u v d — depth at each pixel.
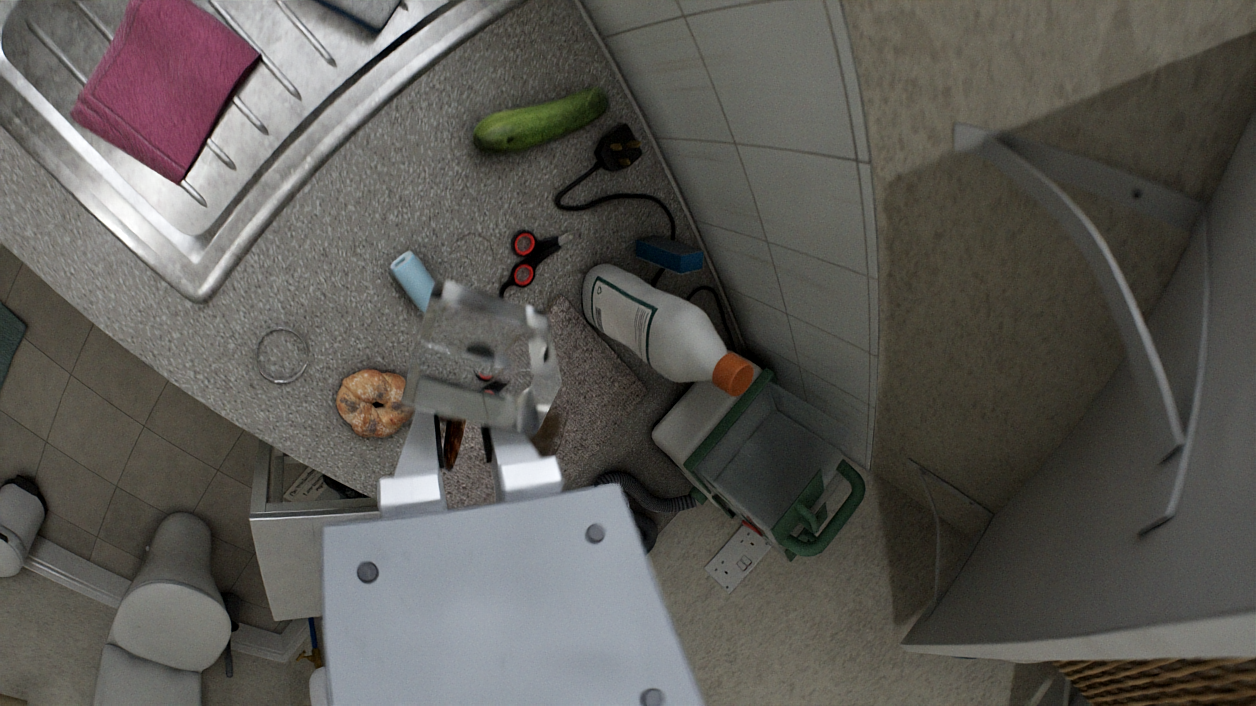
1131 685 0.094
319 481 1.352
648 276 0.629
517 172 0.451
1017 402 0.350
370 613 0.095
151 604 0.692
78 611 0.669
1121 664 0.099
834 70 0.265
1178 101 0.077
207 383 0.341
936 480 0.613
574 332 0.585
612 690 0.097
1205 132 0.072
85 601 0.719
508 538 0.120
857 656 0.644
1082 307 0.218
